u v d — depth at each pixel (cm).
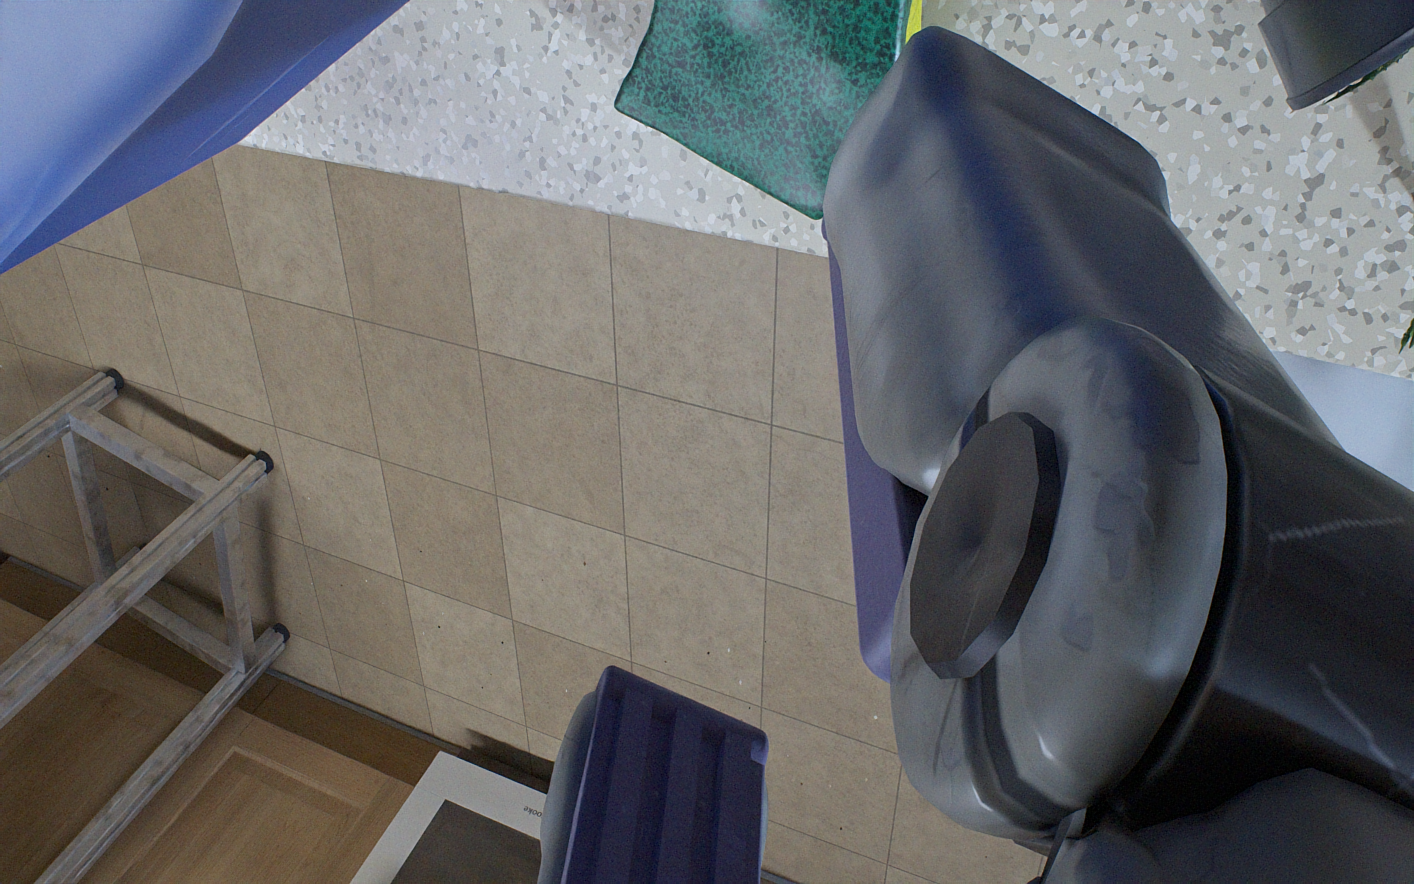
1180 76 23.6
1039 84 5.4
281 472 198.4
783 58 24.5
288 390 186.1
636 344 150.0
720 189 29.7
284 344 180.7
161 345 195.2
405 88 32.4
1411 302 23.7
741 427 149.4
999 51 24.9
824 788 178.5
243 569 199.9
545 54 29.9
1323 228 23.8
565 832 7.5
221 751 209.0
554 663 191.9
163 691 221.0
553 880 7.2
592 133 30.5
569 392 159.4
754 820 8.0
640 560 170.2
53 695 220.5
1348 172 23.0
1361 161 22.8
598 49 29.1
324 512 198.7
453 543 187.4
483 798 196.7
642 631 178.1
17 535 256.6
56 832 193.9
